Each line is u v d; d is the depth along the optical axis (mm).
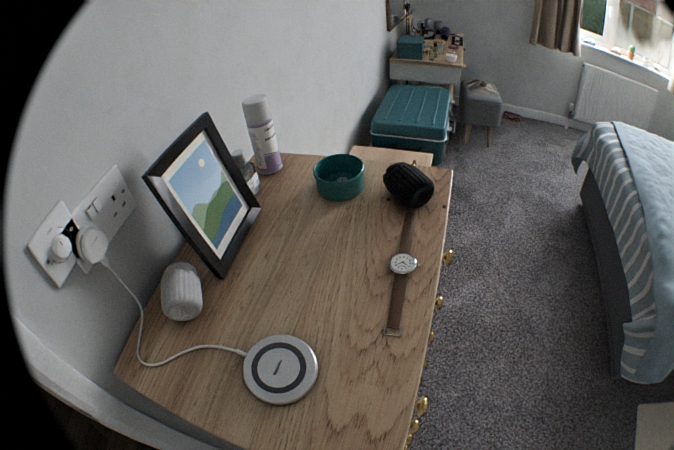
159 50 404
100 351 371
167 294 412
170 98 470
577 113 2652
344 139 1456
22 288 223
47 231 265
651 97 2188
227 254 511
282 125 899
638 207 1158
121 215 408
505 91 2824
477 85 2349
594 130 1663
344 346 425
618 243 1332
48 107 230
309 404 369
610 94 2381
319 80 1075
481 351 1420
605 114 2544
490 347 1429
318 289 488
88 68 277
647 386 1130
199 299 437
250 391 372
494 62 2647
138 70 376
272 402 361
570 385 1241
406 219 576
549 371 1308
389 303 468
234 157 566
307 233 565
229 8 534
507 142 2598
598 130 1625
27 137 208
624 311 1220
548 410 1177
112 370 393
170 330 435
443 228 562
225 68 595
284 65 828
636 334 941
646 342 896
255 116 586
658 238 969
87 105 300
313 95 1056
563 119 2813
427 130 1488
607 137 1544
